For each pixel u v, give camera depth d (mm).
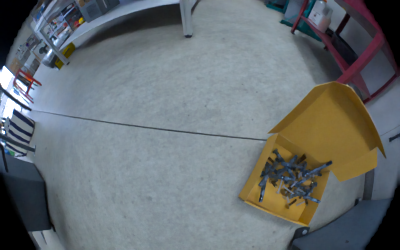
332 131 209
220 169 389
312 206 276
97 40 776
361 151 146
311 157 322
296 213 307
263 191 325
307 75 526
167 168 394
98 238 271
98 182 370
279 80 505
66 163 389
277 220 311
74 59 724
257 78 507
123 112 469
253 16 771
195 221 331
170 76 520
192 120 447
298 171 352
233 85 494
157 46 608
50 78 723
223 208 344
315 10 342
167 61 555
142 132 437
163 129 446
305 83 504
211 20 711
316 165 330
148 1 485
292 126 296
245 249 279
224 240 301
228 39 612
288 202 320
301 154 354
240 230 312
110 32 793
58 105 527
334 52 339
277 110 453
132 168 393
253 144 412
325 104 188
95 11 490
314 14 376
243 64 537
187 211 344
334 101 165
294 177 328
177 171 390
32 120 472
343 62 317
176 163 399
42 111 540
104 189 362
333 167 267
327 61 605
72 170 379
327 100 178
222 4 878
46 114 517
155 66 548
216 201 354
